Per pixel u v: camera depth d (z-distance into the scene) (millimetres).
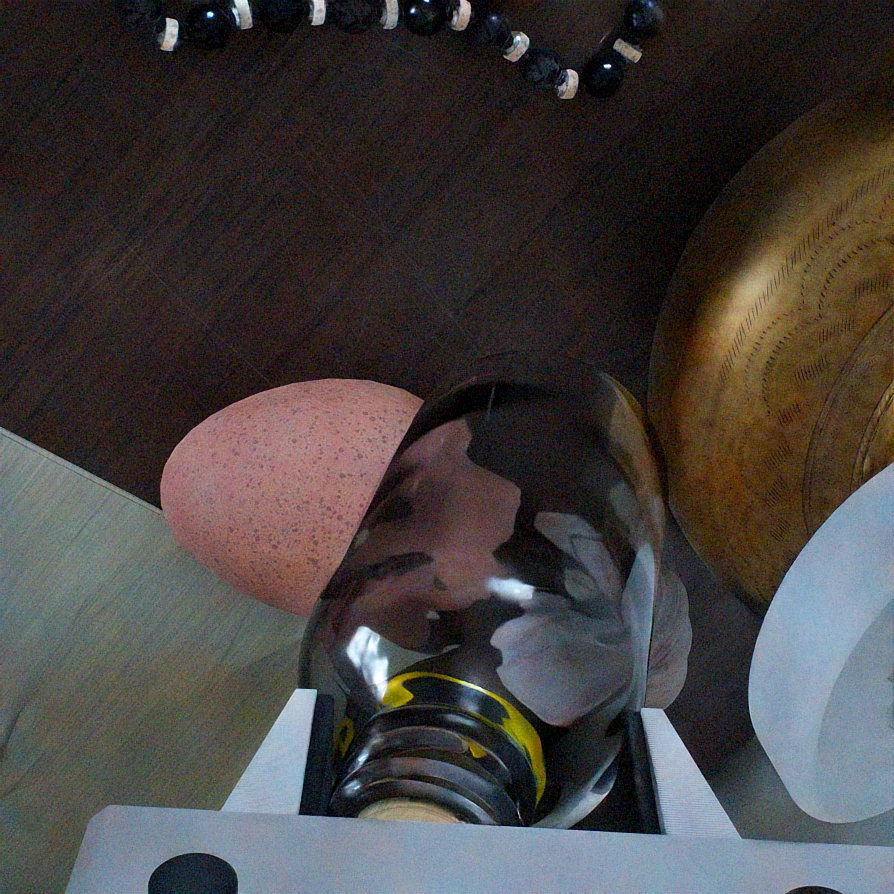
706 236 334
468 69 358
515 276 390
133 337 370
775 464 326
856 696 274
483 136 368
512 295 393
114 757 431
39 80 333
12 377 367
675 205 393
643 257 398
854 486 323
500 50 358
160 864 106
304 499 345
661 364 342
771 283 314
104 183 349
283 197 362
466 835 113
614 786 172
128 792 439
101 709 421
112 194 350
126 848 109
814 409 318
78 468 383
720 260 325
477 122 366
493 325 396
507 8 353
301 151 357
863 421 316
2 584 392
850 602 270
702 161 388
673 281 345
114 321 367
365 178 365
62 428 378
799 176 317
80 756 428
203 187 355
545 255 390
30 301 358
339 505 345
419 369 397
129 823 112
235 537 349
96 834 111
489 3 351
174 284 366
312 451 347
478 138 368
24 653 405
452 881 108
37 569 392
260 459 348
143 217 355
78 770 430
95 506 387
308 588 353
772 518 334
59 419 376
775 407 320
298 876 108
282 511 345
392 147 363
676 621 421
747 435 325
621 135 378
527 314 397
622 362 413
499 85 362
